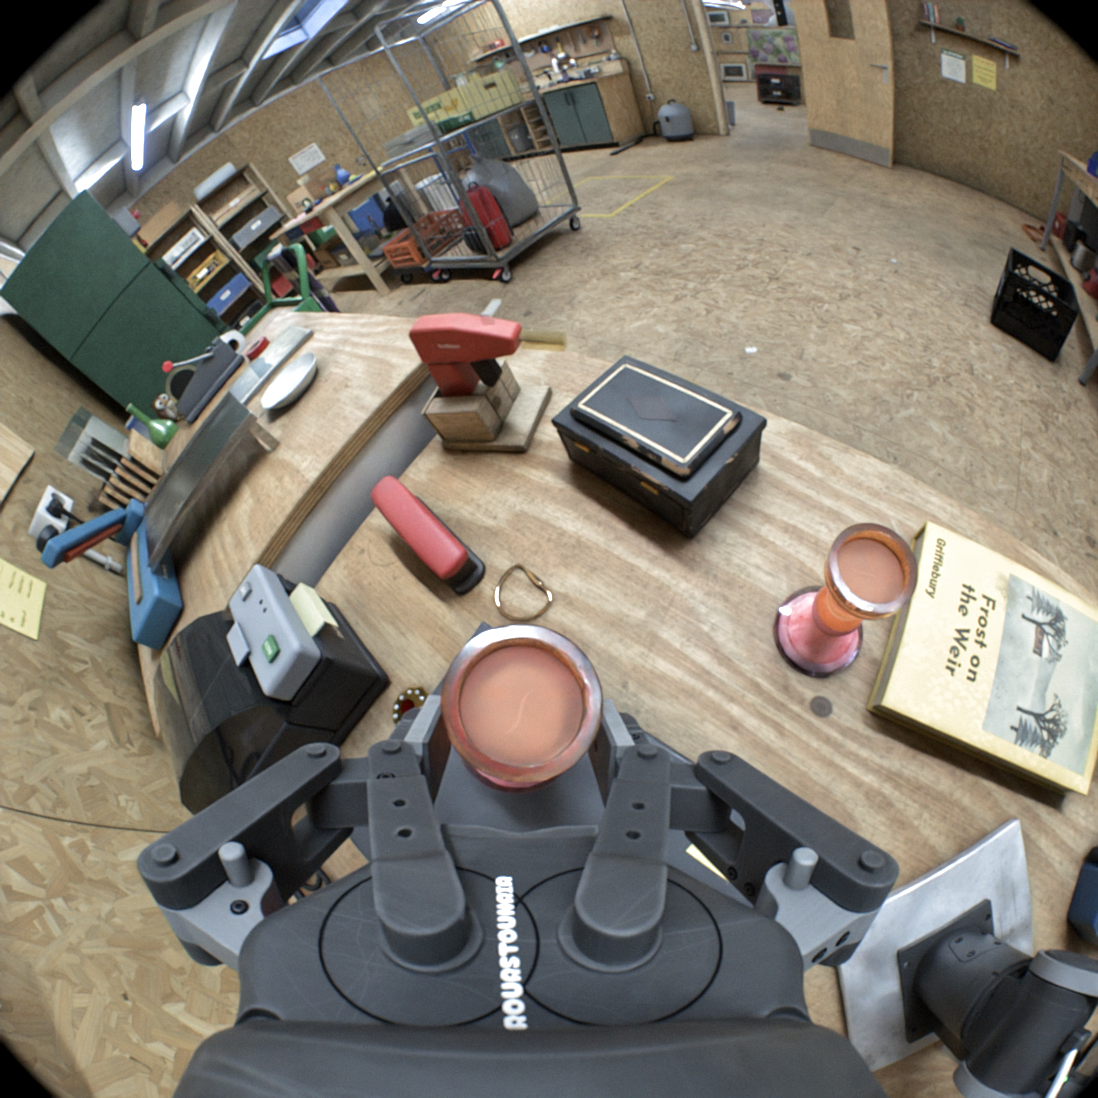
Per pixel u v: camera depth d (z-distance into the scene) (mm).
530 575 367
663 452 300
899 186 1771
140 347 999
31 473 406
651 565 344
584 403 344
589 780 261
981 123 986
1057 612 188
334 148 3191
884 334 1270
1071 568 730
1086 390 849
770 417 367
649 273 1809
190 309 1094
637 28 1940
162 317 1014
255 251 3386
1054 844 138
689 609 319
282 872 63
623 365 351
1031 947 100
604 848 60
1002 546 248
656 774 92
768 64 3059
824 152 2248
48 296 548
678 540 345
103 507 626
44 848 121
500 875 59
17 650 220
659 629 320
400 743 100
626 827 66
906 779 218
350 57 2300
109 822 211
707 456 294
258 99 1974
